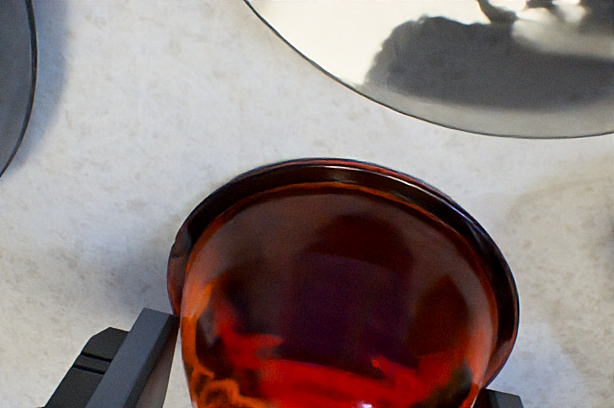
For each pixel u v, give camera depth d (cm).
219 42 13.3
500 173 13.8
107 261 16.7
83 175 15.5
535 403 16.9
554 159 13.4
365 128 13.8
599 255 14.4
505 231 14.5
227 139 14.4
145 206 15.6
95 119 14.6
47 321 18.1
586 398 16.5
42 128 15.0
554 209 14.0
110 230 16.2
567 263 14.6
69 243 16.6
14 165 15.6
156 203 15.5
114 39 13.6
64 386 12.6
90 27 13.6
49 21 13.6
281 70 13.4
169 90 14.0
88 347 13.8
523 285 15.1
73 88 14.3
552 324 15.5
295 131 14.0
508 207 14.2
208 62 13.6
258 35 13.1
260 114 14.0
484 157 13.7
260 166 14.6
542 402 16.8
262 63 13.4
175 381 18.5
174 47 13.5
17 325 18.4
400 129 13.6
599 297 14.9
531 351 16.0
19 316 18.2
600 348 15.7
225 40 13.3
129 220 15.9
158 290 16.9
